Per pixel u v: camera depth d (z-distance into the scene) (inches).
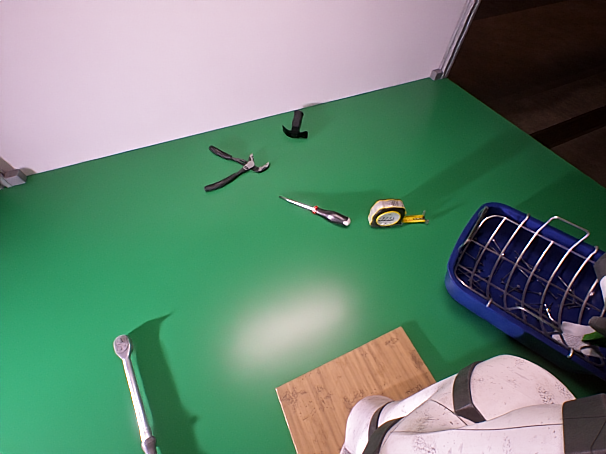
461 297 26.41
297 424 22.07
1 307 27.54
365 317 27.30
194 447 21.45
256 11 34.17
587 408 6.28
